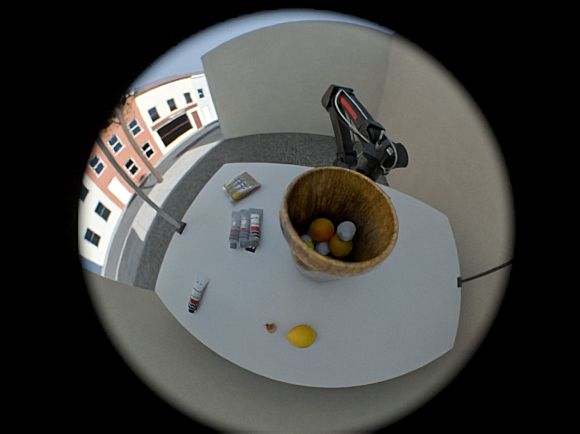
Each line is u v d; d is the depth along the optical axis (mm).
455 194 372
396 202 437
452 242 309
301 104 1855
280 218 145
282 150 2042
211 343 201
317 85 1356
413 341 158
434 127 383
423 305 218
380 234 165
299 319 260
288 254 348
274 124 2427
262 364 185
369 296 275
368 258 158
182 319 222
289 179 503
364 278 302
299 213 245
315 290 297
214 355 251
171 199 1651
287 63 904
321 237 279
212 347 193
